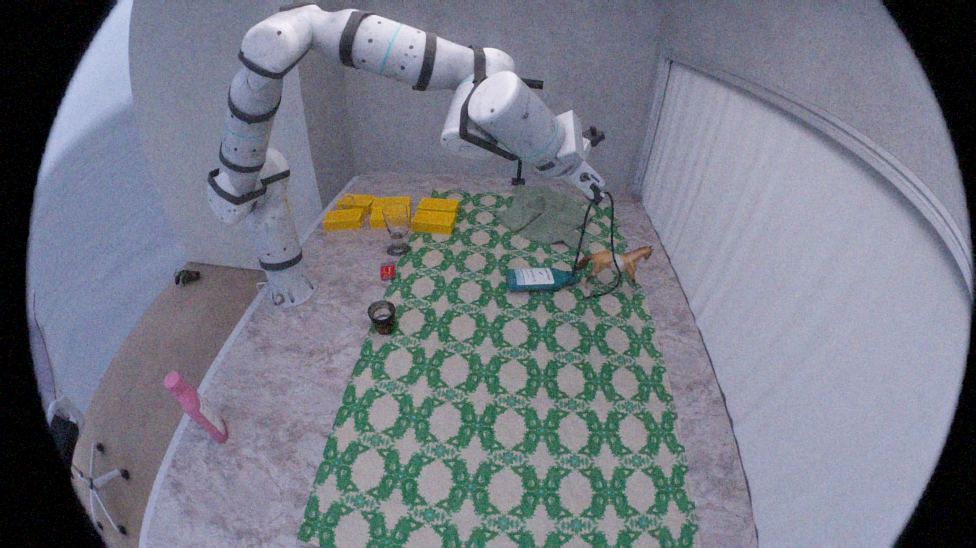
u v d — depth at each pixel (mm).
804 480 426
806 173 523
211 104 1472
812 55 536
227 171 585
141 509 876
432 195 1435
